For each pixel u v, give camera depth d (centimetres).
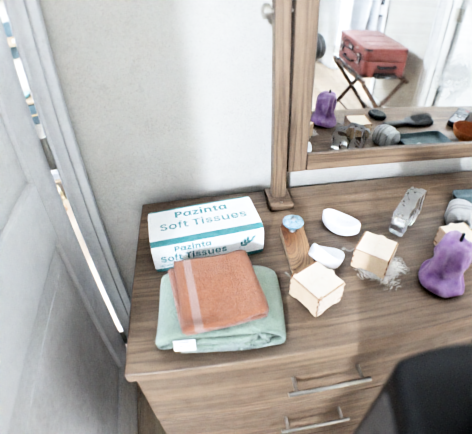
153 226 71.6
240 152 87.4
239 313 54.3
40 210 72.9
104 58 69.0
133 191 90.5
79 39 65.8
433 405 20.2
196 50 70.8
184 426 71.2
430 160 95.8
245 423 74.0
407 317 58.5
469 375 21.4
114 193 90.1
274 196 87.0
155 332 59.4
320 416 77.8
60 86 70.9
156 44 68.9
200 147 85.2
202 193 93.6
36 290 65.1
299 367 59.8
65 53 67.0
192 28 67.8
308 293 59.2
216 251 70.9
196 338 55.1
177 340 53.9
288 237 74.5
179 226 71.1
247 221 71.3
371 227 78.6
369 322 58.4
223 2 65.2
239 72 74.9
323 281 60.7
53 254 79.4
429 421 19.4
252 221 71.2
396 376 22.6
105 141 80.8
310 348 55.4
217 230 69.5
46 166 79.3
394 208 83.9
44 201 75.7
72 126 77.3
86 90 72.7
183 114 79.4
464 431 18.5
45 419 57.5
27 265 63.0
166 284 63.6
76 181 85.0
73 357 77.9
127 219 95.8
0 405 44.9
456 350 23.1
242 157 88.4
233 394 63.4
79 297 92.6
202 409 66.3
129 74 72.0
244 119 82.1
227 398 64.2
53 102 72.1
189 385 59.0
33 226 68.3
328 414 77.8
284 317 60.6
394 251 65.3
